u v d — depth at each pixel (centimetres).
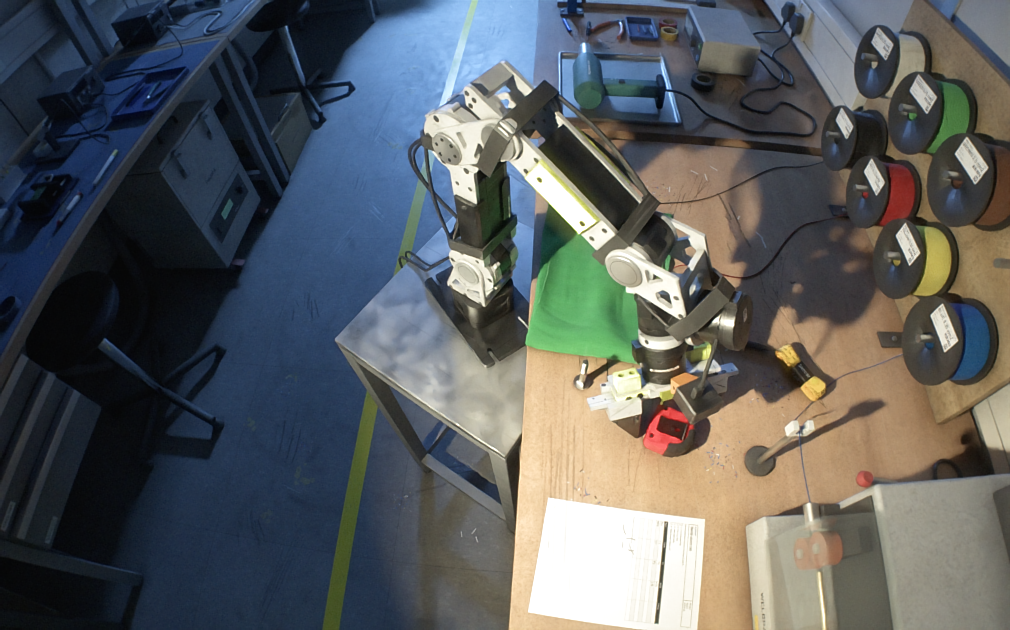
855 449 64.3
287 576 134.2
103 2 165.9
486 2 328.2
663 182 95.2
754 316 77.6
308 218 214.2
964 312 55.7
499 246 72.3
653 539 60.2
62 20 140.5
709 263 53.1
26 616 89.8
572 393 72.1
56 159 124.1
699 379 56.7
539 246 87.3
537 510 63.3
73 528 140.2
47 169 123.5
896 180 70.2
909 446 63.6
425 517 143.8
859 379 70.2
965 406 59.0
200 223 171.5
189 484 150.0
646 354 59.3
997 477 40.5
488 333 84.2
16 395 91.2
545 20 135.4
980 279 56.9
